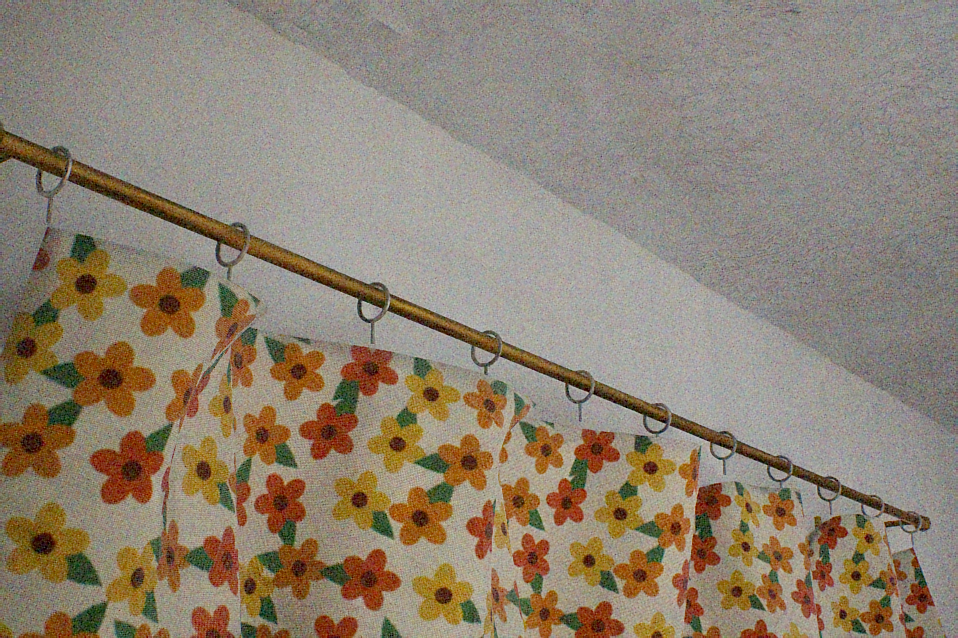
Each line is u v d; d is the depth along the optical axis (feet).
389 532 2.709
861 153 4.200
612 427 4.499
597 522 3.431
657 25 3.479
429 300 3.804
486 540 2.774
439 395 2.860
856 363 6.317
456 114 3.932
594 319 4.544
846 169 4.300
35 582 2.084
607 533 3.418
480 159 4.166
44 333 2.182
